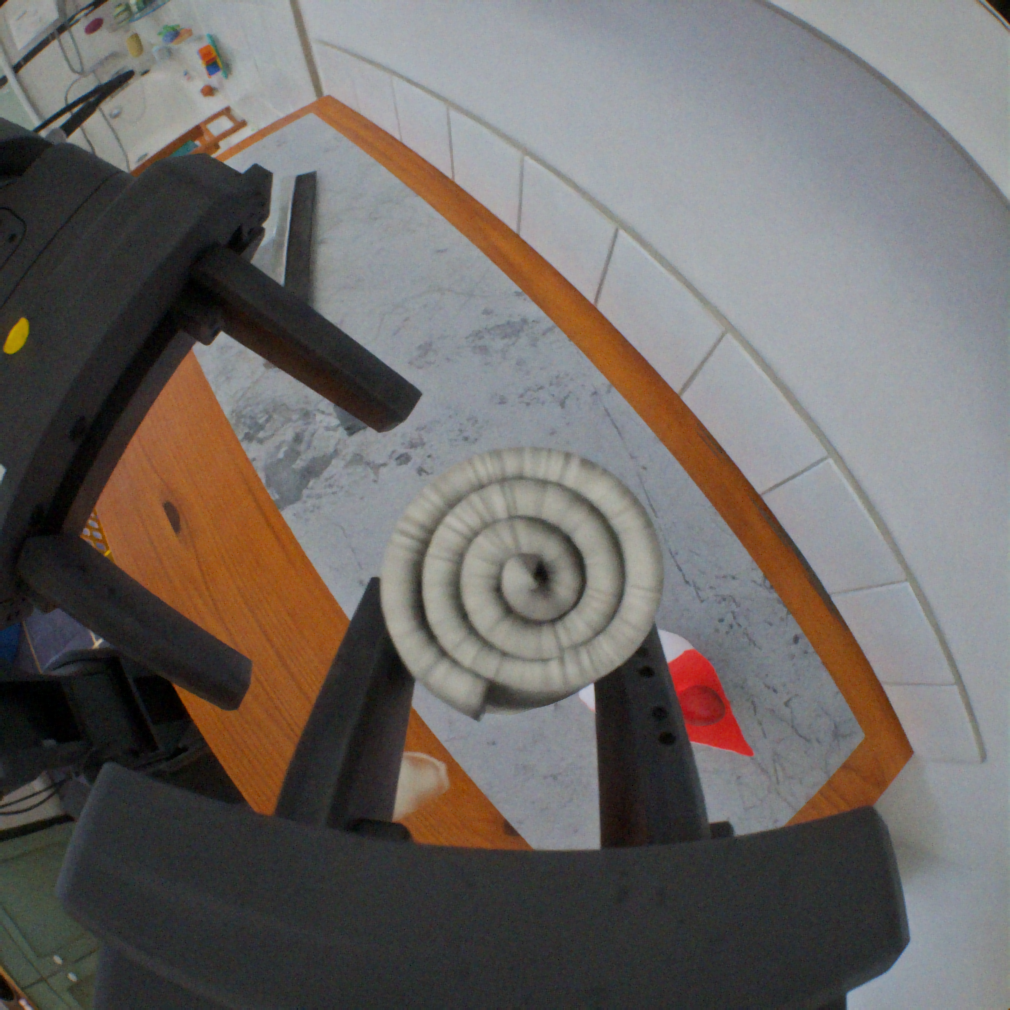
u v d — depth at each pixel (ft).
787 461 1.017
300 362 0.351
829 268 0.632
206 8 1.585
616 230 1.009
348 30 1.108
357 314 1.310
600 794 0.279
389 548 0.204
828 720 1.078
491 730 1.092
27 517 0.235
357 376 0.348
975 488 0.576
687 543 1.178
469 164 1.267
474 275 1.334
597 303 1.300
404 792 1.061
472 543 0.196
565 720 1.096
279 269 1.305
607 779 0.265
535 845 1.030
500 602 0.194
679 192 0.799
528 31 0.700
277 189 1.439
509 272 1.342
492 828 1.045
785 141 0.519
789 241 0.668
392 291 1.325
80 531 0.357
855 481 0.873
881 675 1.067
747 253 0.772
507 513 0.202
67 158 0.197
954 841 0.932
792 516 1.116
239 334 0.363
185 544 1.183
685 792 0.187
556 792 1.059
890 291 0.548
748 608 1.145
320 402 1.255
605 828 0.251
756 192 0.650
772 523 1.183
